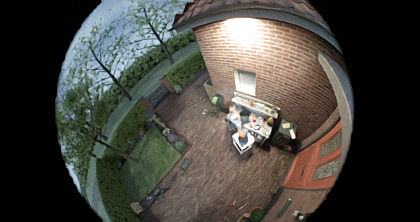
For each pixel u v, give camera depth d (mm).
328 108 550
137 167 3158
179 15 1143
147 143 3868
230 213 1436
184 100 4872
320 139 771
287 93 1263
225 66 1874
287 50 767
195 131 3542
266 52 1055
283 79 1157
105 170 2200
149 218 1425
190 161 2870
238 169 2274
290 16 275
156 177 2708
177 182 2483
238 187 1931
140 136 4312
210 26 1248
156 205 1925
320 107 736
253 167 2149
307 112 1074
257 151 2389
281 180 1521
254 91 1997
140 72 11317
